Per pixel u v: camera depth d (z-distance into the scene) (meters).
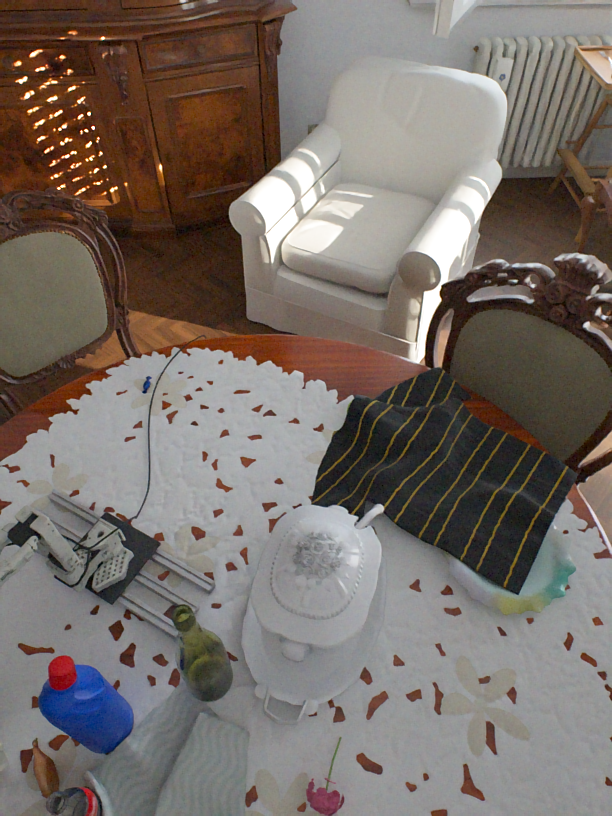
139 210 2.965
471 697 0.961
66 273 1.609
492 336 1.384
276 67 2.728
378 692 0.966
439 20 2.192
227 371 1.428
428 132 2.452
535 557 1.089
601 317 1.239
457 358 1.474
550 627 1.033
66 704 0.750
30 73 2.477
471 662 0.996
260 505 1.191
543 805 0.867
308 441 1.293
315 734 0.927
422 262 2.059
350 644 1.010
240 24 2.510
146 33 2.366
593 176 3.513
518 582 1.058
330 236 2.372
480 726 0.934
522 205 3.313
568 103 3.045
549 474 1.234
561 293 1.243
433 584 1.084
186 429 1.315
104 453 1.273
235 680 0.978
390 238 2.355
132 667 0.993
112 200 2.930
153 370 1.431
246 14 2.477
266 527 1.159
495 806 0.866
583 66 2.956
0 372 1.611
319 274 2.362
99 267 1.678
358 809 0.864
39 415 1.343
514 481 1.221
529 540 1.106
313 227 2.427
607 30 2.929
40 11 2.357
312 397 1.374
